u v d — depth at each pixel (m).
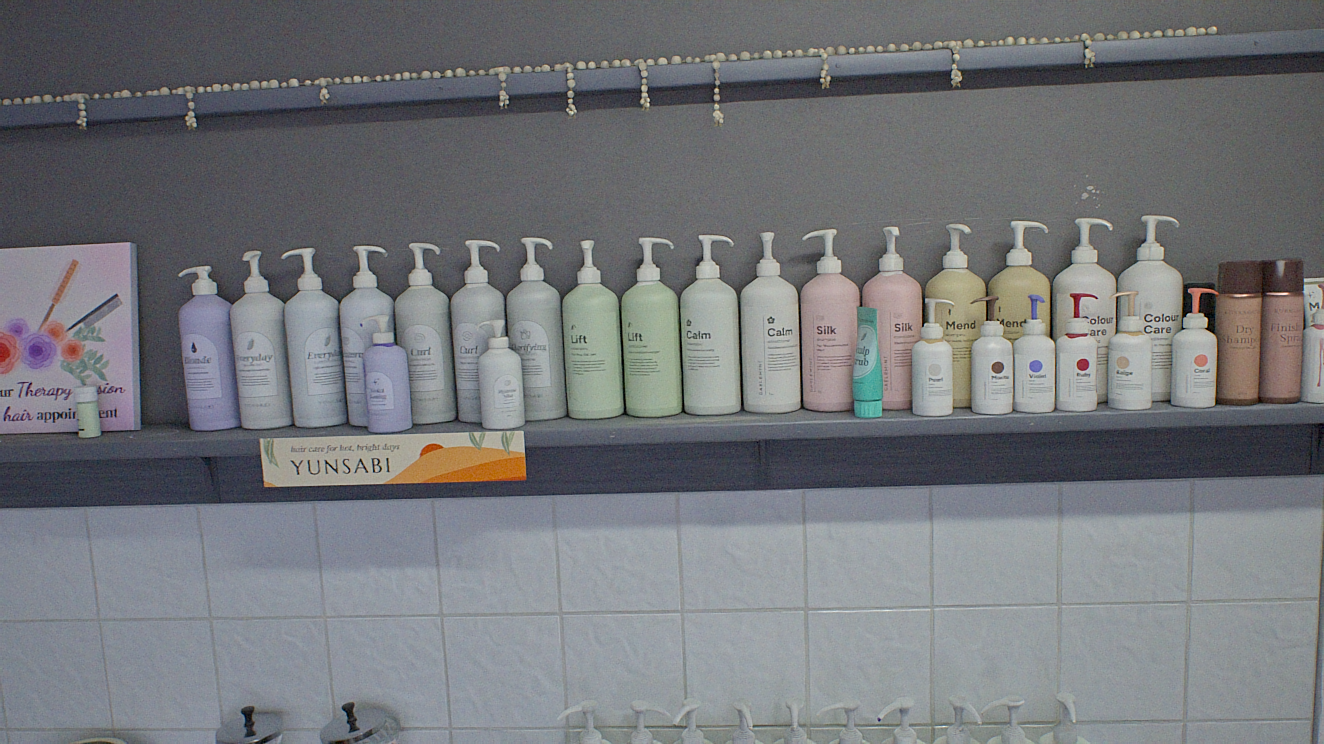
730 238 1.518
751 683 1.606
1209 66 1.436
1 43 1.555
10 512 1.656
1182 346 1.359
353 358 1.497
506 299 1.498
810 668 1.596
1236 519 1.515
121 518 1.643
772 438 1.401
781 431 1.399
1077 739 1.486
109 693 1.689
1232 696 1.554
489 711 1.644
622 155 1.512
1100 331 1.411
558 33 1.494
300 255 1.568
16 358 1.578
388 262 1.560
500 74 1.454
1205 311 1.422
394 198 1.545
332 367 1.519
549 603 1.611
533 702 1.637
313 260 1.568
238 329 1.505
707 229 1.518
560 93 1.472
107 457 1.475
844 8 1.460
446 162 1.532
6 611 1.681
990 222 1.488
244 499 1.612
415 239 1.552
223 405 1.531
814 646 1.590
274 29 1.522
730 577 1.584
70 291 1.573
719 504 1.568
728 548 1.577
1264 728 1.557
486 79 1.467
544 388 1.484
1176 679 1.556
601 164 1.516
